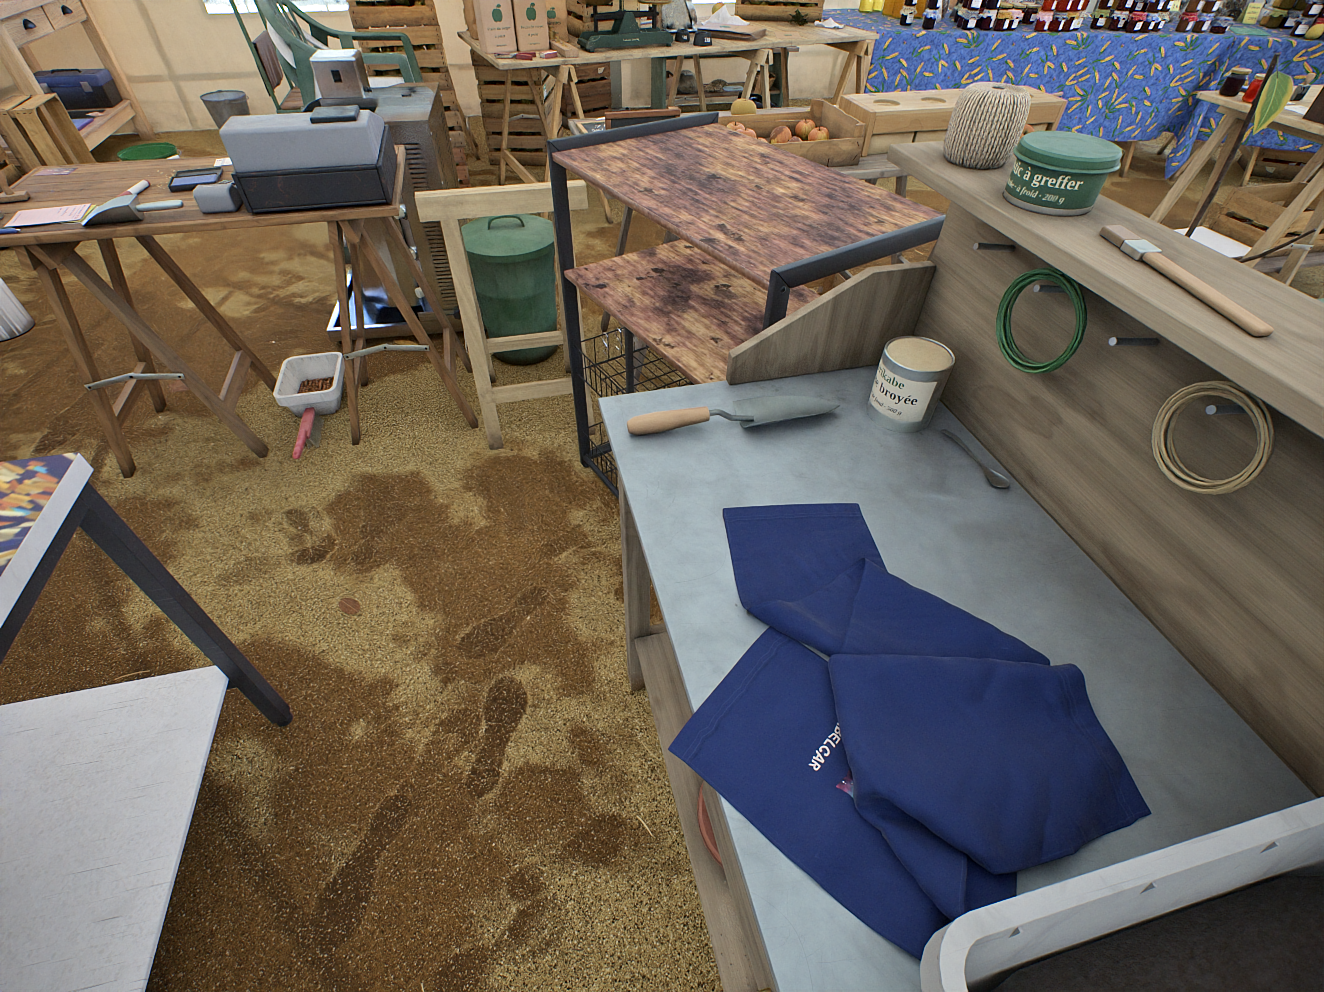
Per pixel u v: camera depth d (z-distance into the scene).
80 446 2.042
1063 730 0.555
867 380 0.962
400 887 1.168
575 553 1.747
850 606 0.658
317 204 1.506
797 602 0.659
